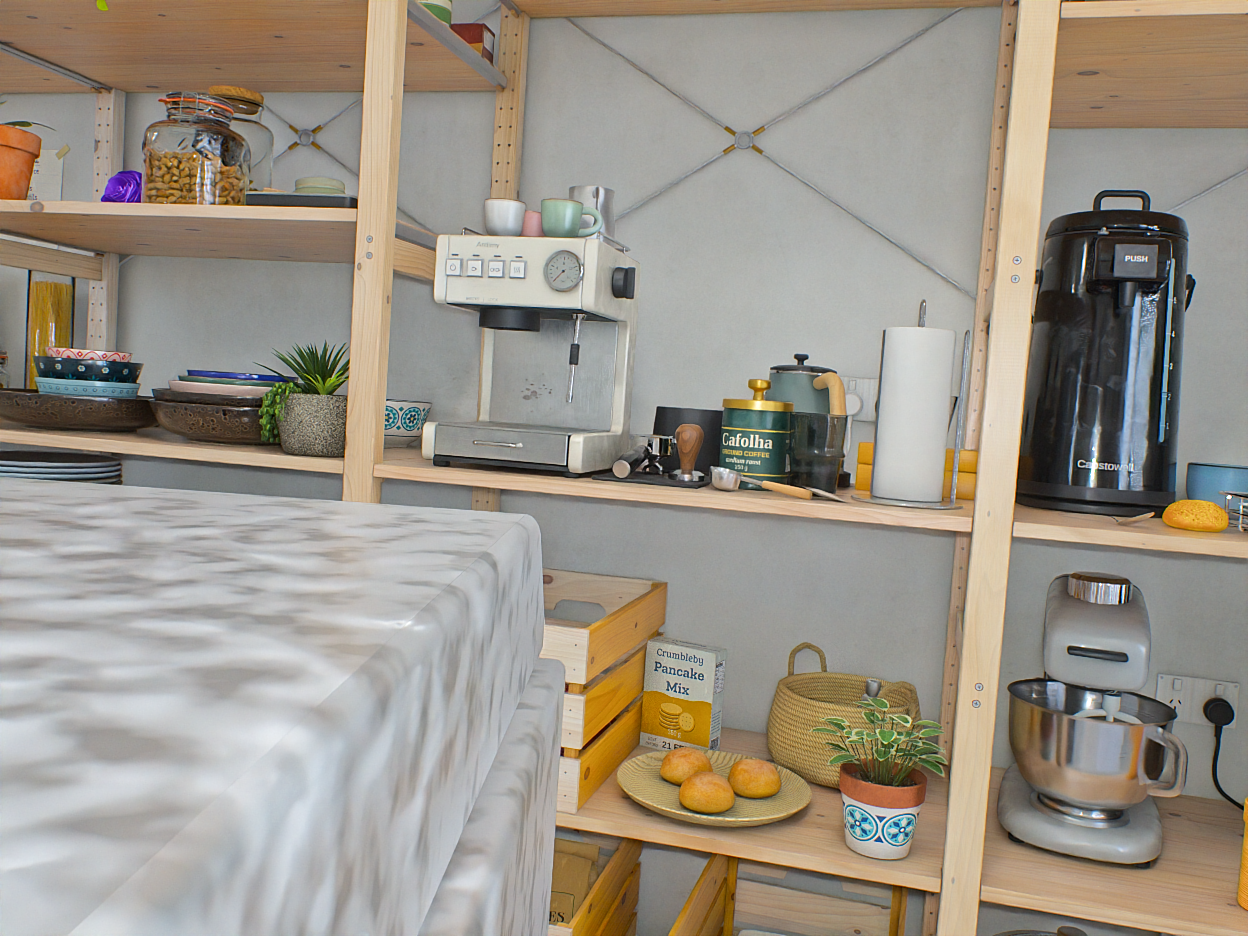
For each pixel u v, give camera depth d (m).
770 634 1.904
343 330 2.095
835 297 1.852
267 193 1.563
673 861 1.967
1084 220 1.510
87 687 0.207
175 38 1.797
